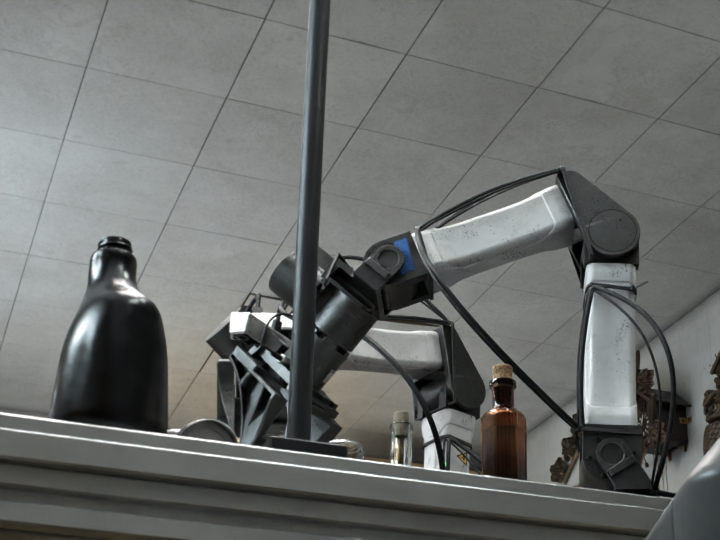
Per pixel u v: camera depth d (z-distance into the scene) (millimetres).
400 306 1574
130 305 1008
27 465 912
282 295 1535
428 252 1537
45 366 4269
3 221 3429
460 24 2772
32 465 912
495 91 2993
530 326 4113
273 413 1467
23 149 3129
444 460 1792
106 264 1056
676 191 3412
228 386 1652
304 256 1092
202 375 4366
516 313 4028
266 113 3039
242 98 2982
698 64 2924
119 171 3235
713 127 3151
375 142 3164
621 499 1103
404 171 3285
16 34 2736
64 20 2703
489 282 3840
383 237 3580
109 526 920
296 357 1057
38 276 3711
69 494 921
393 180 3321
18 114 2998
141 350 998
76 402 965
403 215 3478
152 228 3493
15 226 3455
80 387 970
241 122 3067
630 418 1466
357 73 2913
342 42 2812
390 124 3098
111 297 1009
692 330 4026
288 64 2874
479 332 1383
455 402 1923
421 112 3058
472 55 2869
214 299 3878
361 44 2821
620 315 1525
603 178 3345
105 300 1007
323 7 1194
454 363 1941
